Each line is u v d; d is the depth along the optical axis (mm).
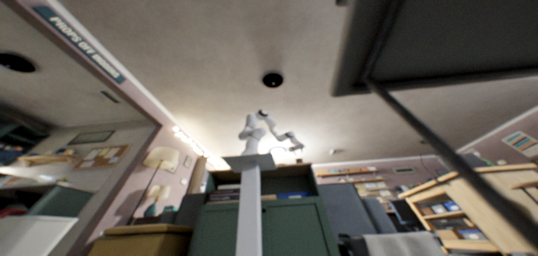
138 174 2089
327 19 1733
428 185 2087
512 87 2704
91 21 1650
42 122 2890
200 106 2738
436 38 385
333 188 1566
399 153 4727
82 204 1723
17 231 985
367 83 430
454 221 3326
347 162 5094
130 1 1530
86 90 2357
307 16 1701
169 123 2847
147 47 1890
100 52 1864
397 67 448
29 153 2509
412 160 4948
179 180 2863
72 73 2122
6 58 1828
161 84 2330
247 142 1291
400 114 325
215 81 2330
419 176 4556
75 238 1501
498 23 364
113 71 1962
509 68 462
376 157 4894
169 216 1527
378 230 1284
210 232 1100
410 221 2903
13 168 2294
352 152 4523
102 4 1539
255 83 2392
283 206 1177
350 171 4713
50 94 2387
